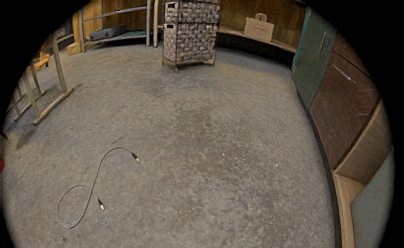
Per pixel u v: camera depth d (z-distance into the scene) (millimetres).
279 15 1203
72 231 395
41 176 485
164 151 602
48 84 1018
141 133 649
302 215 488
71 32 3471
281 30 1370
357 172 438
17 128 652
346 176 470
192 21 794
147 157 580
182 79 962
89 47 1738
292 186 555
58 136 618
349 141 393
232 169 578
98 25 1642
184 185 527
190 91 871
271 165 604
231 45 1700
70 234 388
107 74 1016
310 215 488
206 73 1050
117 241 404
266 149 652
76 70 1146
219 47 1610
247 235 445
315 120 651
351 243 323
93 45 1792
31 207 404
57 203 437
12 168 480
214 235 441
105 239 401
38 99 856
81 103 779
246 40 1598
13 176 458
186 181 536
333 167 478
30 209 398
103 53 1435
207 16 806
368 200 308
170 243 419
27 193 431
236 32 1266
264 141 679
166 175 543
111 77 978
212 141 650
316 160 648
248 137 683
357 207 355
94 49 1647
